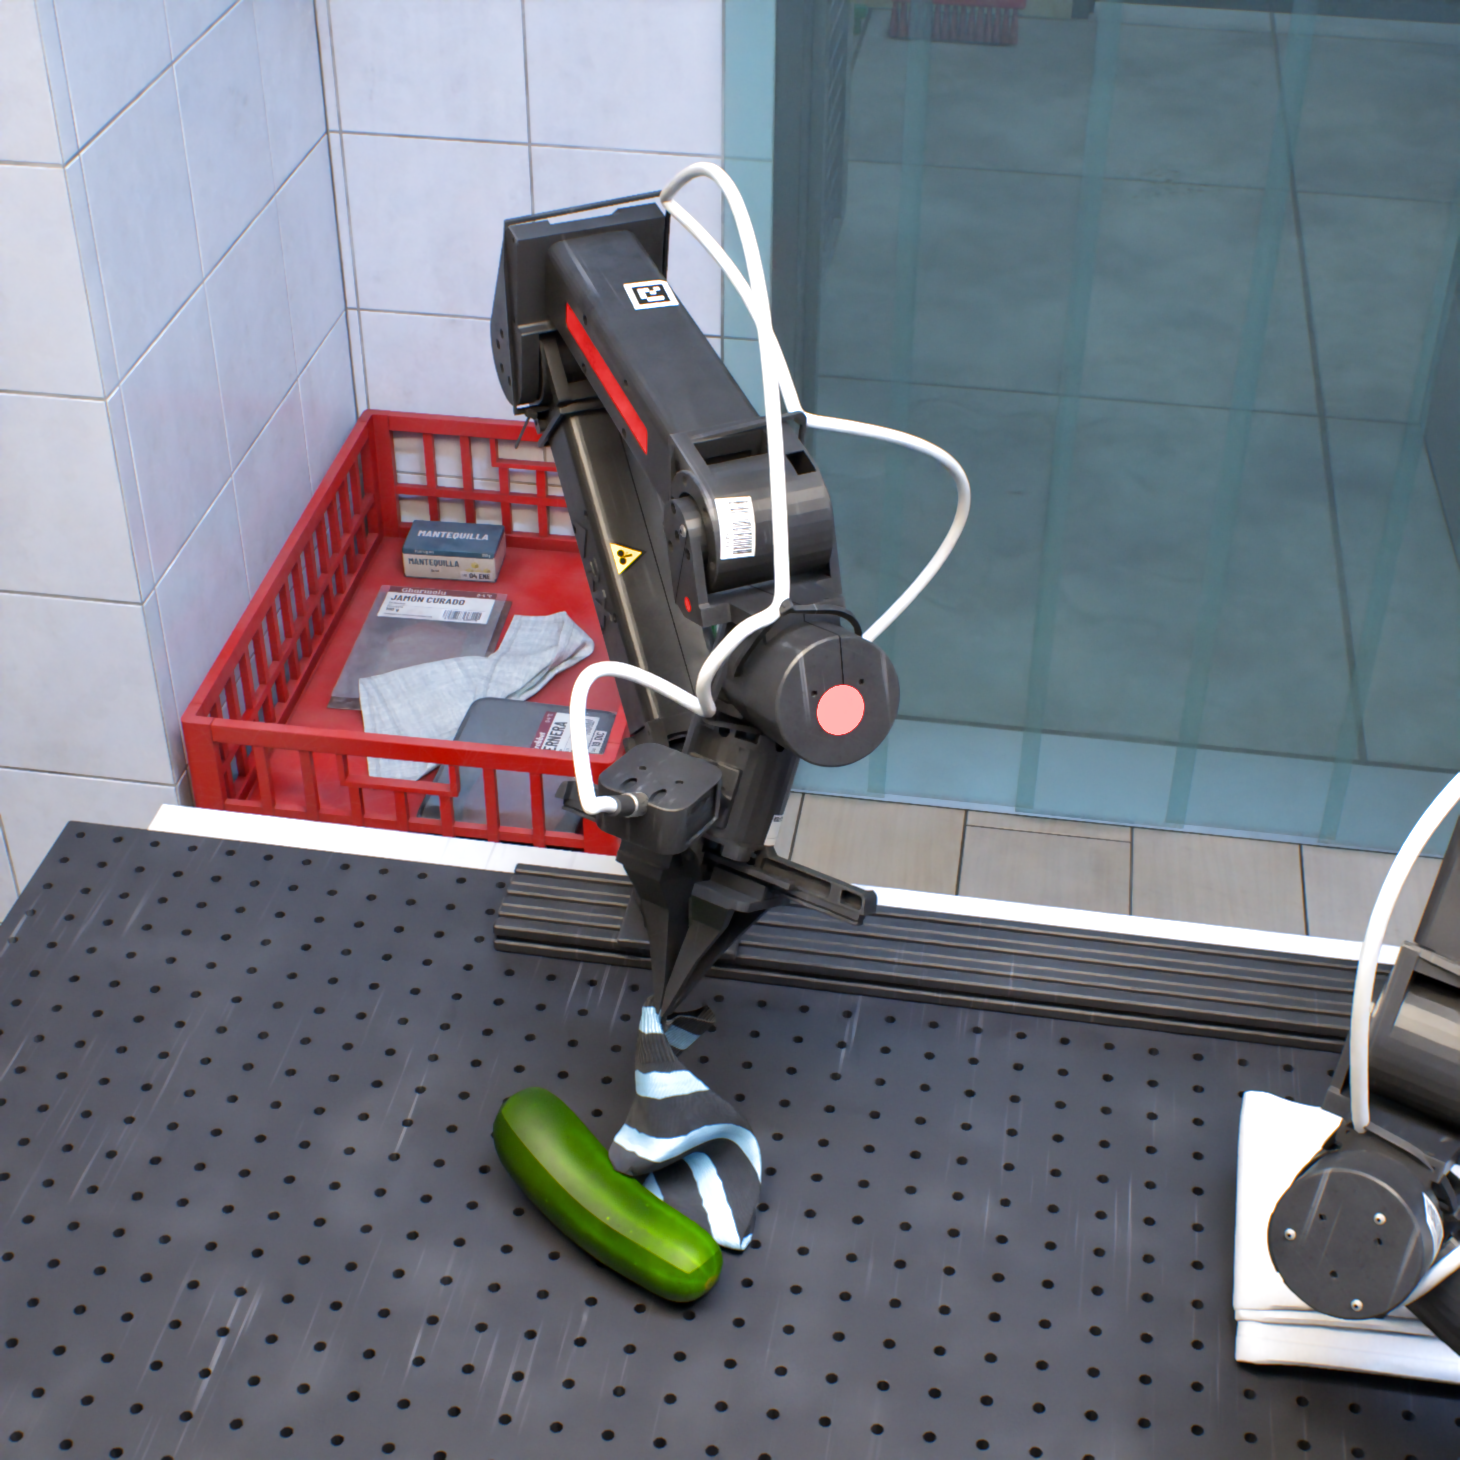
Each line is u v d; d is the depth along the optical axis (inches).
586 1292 43.48
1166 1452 40.56
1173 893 100.41
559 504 97.63
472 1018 49.70
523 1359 42.16
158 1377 41.75
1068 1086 48.11
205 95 76.76
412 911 52.63
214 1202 45.27
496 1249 44.34
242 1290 43.58
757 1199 44.70
